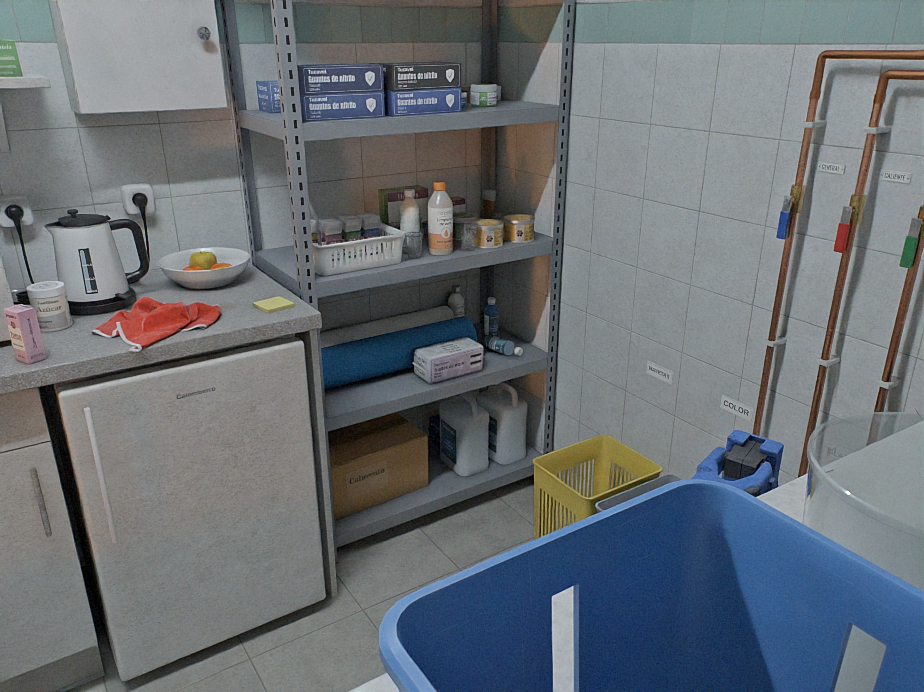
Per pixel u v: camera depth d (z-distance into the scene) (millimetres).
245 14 2154
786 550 177
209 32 1953
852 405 1772
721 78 1879
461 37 2538
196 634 2007
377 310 2703
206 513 1906
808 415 1874
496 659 169
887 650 161
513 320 2852
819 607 172
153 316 1764
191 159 2199
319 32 2280
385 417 2691
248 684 1982
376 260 2191
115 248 1915
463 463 2683
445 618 157
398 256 2225
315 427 2067
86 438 1686
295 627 2166
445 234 2294
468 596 159
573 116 2345
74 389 1647
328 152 2415
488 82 2632
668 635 202
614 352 2416
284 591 2117
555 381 2712
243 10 2148
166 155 2160
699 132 1966
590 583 180
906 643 157
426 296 2798
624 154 2200
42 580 1779
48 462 1699
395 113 2063
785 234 1739
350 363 2375
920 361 1622
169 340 1731
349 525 2439
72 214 1859
